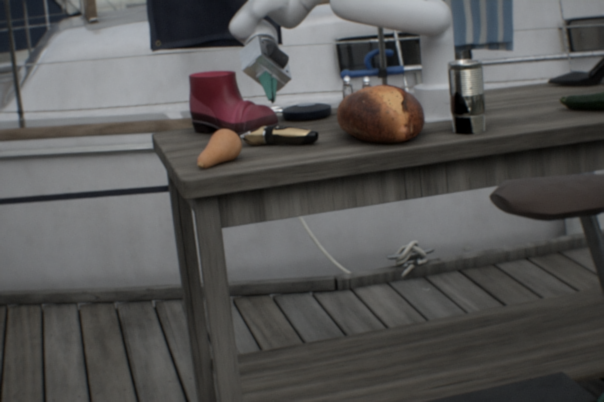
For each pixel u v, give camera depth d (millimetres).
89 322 3922
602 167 2382
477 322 2910
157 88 4870
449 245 4551
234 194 2193
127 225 4463
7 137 4403
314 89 4892
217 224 2185
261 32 2529
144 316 3936
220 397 2273
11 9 10435
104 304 4111
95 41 4992
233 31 2533
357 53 5819
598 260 1651
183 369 3407
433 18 2362
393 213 4481
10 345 3744
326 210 2248
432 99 2484
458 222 4517
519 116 2461
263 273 4534
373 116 2252
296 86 4884
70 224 4481
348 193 2251
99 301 4127
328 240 4498
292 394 2571
